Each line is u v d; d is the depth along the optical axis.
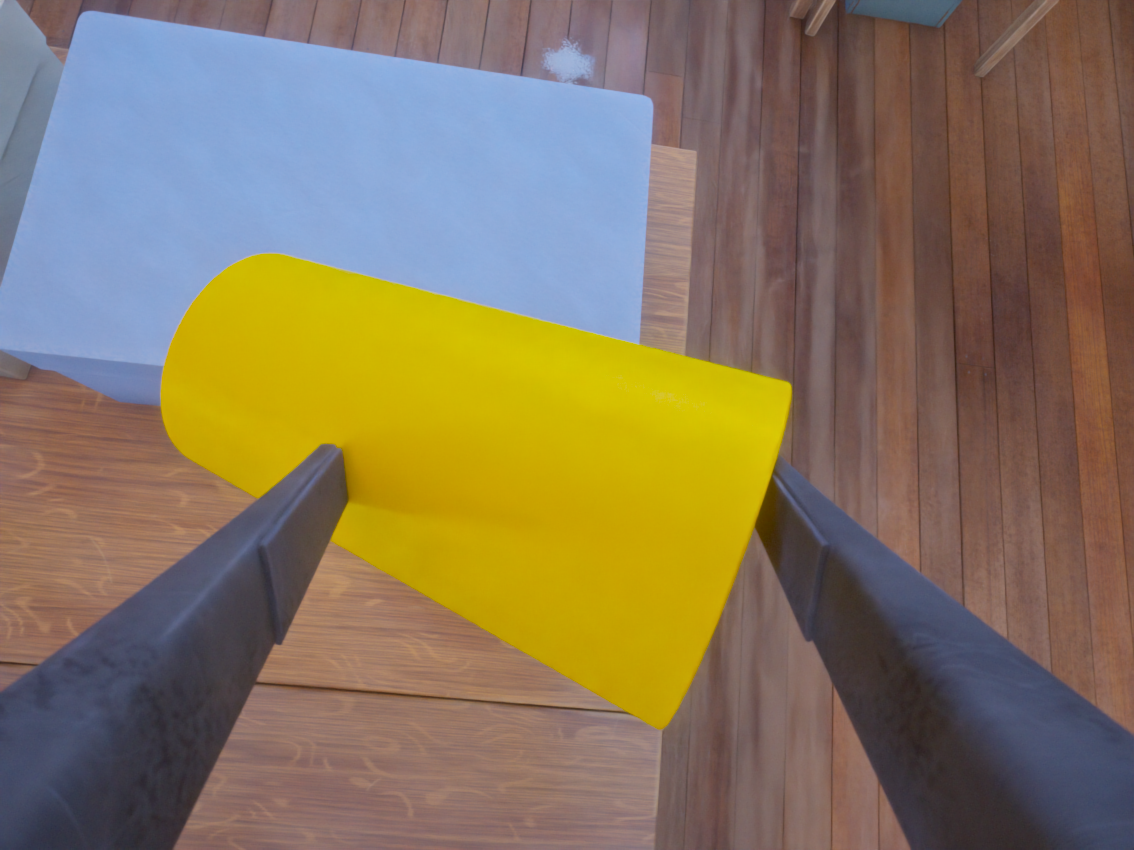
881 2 1.483
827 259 1.376
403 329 0.152
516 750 0.417
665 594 0.126
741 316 1.326
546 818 0.411
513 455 0.135
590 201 0.376
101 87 0.356
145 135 0.353
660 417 0.135
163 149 0.353
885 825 1.153
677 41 1.447
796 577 0.118
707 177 1.384
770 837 1.127
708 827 1.119
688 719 1.152
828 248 1.382
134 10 1.313
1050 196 1.476
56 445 0.423
